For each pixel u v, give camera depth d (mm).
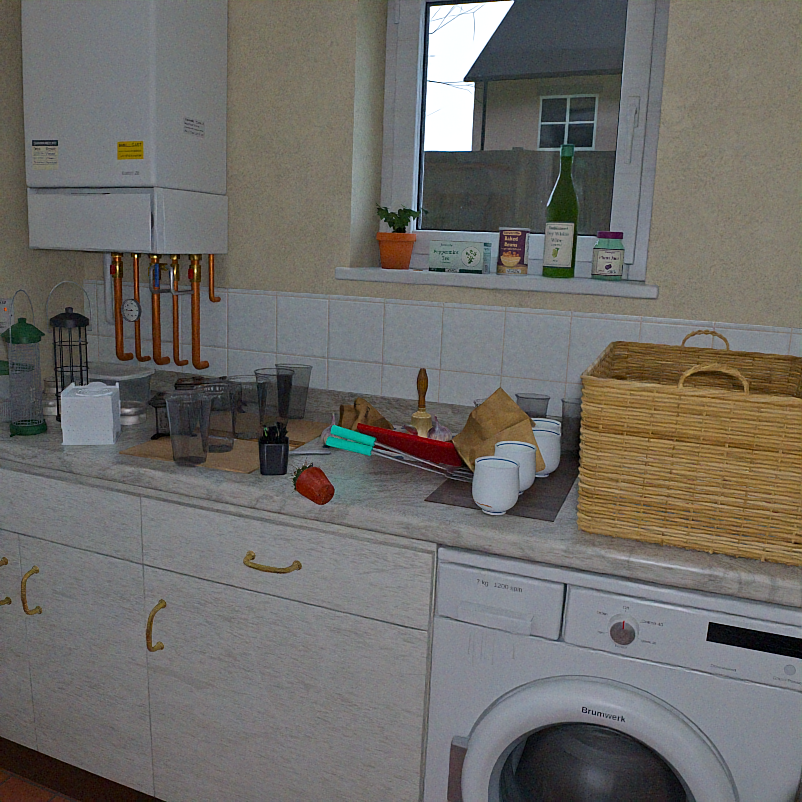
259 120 1858
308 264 1877
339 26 1740
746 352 1492
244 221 1922
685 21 1474
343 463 1480
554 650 1191
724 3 1442
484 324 1729
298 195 1854
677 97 1505
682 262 1557
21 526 1575
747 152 1475
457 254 1774
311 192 1840
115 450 1501
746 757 1106
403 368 1822
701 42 1470
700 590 1059
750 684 1085
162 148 1663
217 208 1884
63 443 1523
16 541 1589
